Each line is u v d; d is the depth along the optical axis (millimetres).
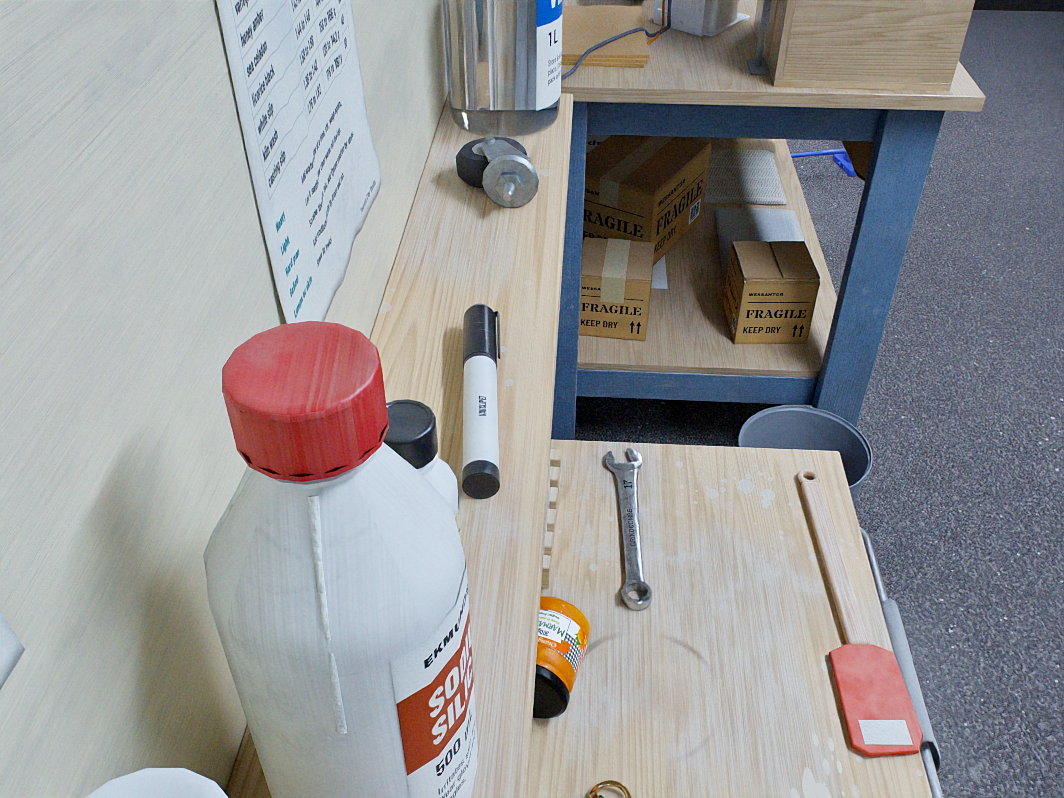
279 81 364
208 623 318
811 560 944
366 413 225
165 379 277
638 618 890
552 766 778
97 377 238
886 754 781
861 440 1822
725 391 2005
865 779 770
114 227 243
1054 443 2209
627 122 1653
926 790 763
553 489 976
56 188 216
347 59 462
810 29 1480
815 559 945
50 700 222
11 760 207
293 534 236
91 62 229
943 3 1444
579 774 773
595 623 886
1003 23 4360
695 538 966
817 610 898
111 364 245
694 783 767
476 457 444
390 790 286
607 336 2042
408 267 600
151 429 269
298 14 386
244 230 337
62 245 219
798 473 1026
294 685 250
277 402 217
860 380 1919
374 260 551
